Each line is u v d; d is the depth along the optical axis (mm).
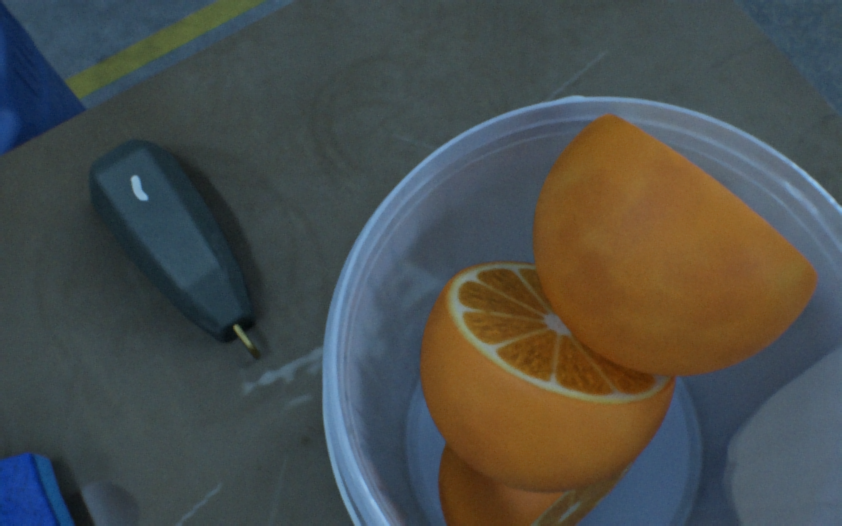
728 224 265
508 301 345
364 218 531
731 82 557
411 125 552
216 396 496
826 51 1487
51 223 534
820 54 1486
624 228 273
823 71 1474
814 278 286
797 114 549
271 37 576
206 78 566
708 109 551
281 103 559
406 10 581
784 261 271
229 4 1544
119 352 506
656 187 270
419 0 583
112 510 476
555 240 294
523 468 315
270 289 517
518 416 304
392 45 572
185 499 477
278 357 503
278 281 518
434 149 546
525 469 315
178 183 496
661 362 291
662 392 318
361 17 579
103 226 532
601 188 280
